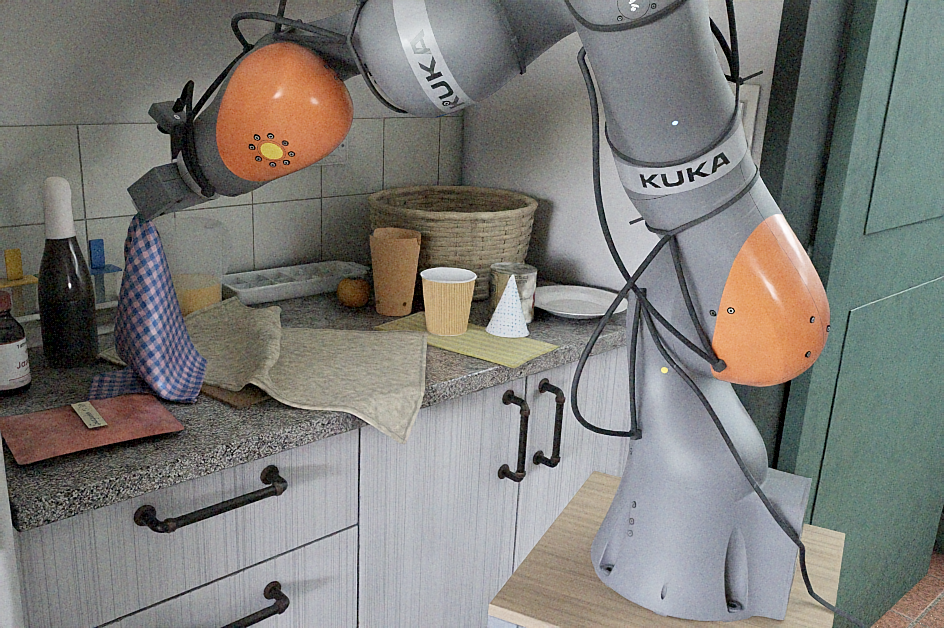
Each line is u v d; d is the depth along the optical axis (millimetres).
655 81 783
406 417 1156
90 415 1004
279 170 951
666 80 783
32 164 1334
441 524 1350
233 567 1098
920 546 2304
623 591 1081
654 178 886
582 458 1568
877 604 2183
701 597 1042
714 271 920
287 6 1560
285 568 1157
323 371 1210
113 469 929
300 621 1199
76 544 946
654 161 872
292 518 1143
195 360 1191
